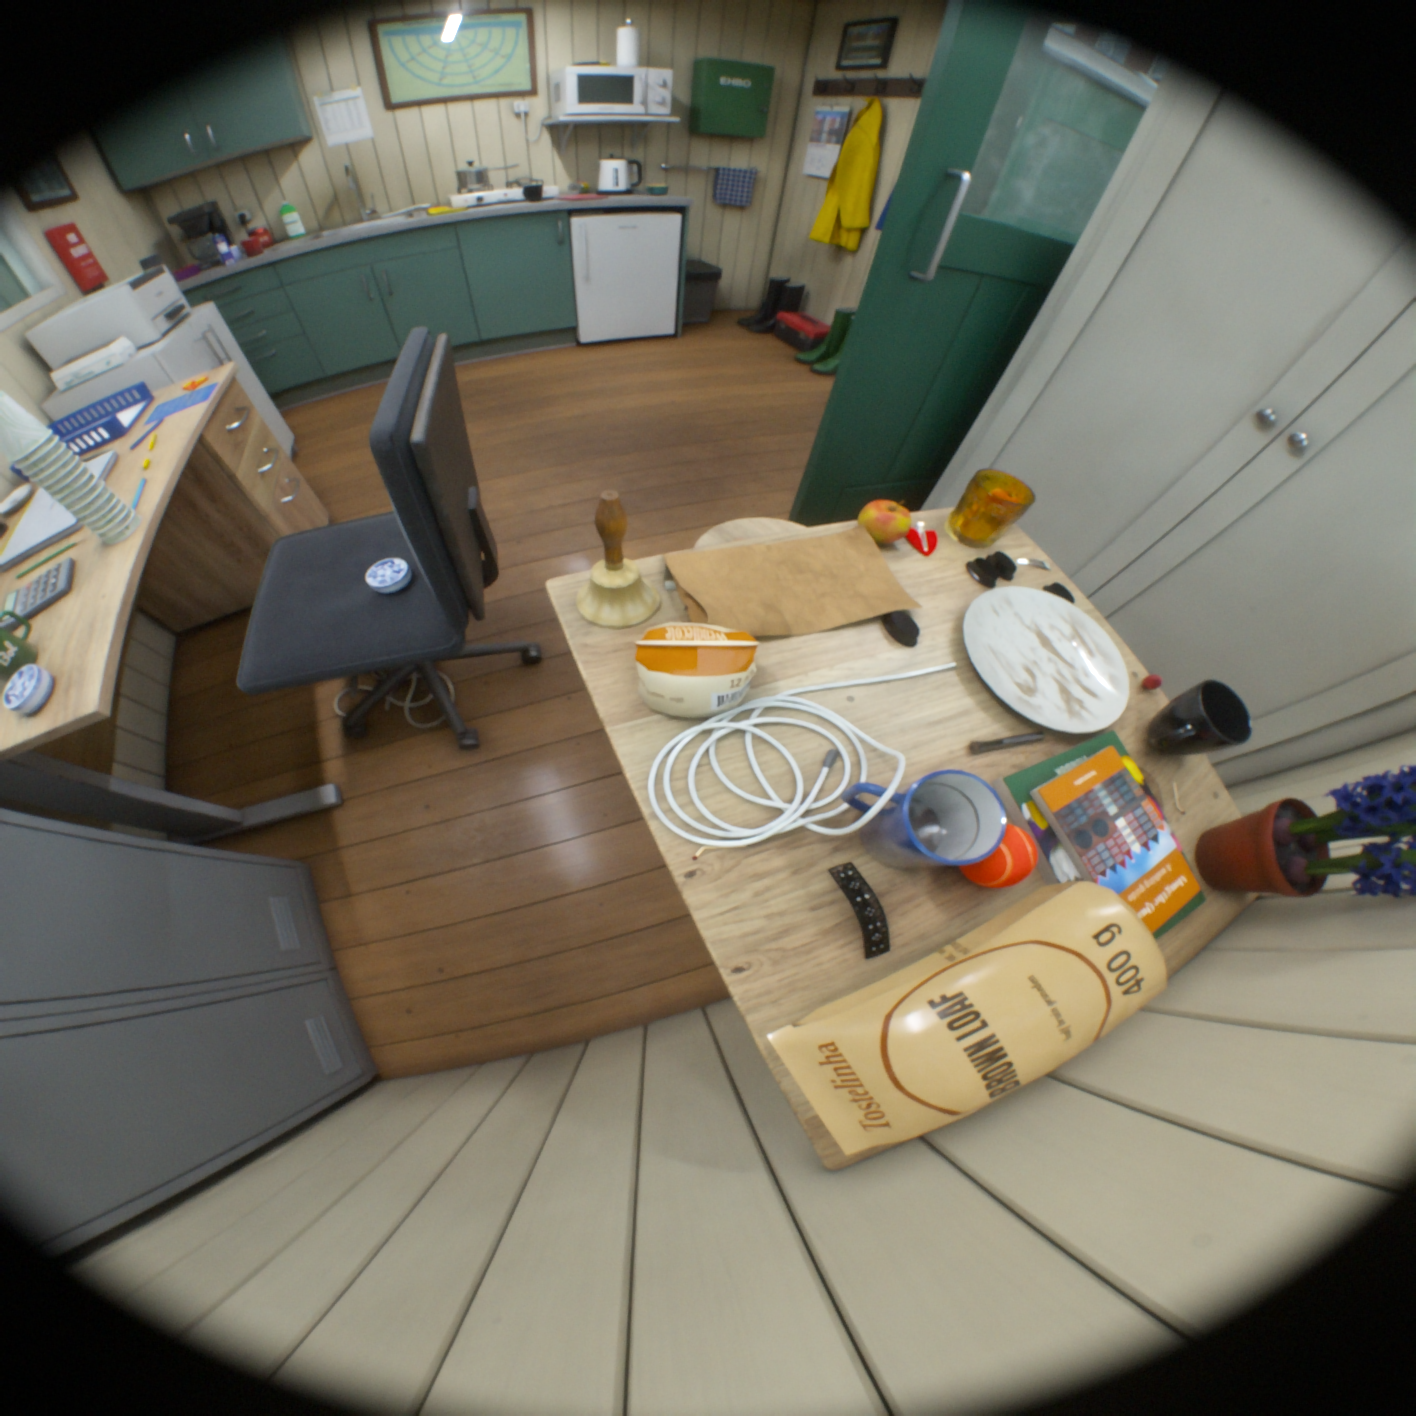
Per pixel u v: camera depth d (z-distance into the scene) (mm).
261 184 1033
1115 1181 153
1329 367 355
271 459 1113
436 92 902
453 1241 242
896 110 991
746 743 440
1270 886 311
